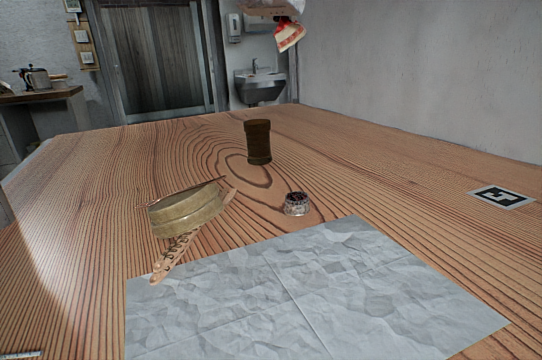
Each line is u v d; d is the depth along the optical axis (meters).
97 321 0.392
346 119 1.378
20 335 0.378
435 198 0.640
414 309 0.377
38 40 2.473
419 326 0.354
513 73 0.770
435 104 1.006
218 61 3.057
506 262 0.444
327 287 0.423
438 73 0.971
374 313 0.376
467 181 0.705
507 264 0.440
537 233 0.504
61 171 0.962
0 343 0.369
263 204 0.667
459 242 0.496
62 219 0.660
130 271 0.482
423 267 0.447
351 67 1.346
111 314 0.402
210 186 0.538
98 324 0.387
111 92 2.746
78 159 1.073
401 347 0.331
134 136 1.341
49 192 0.807
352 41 1.305
